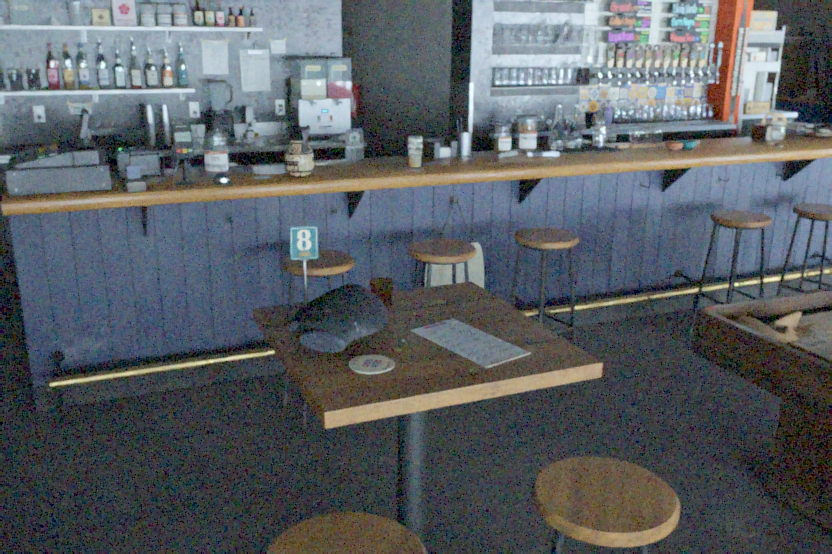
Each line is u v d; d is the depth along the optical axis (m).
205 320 4.018
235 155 5.827
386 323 2.021
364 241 4.244
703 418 3.819
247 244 3.995
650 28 7.308
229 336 4.092
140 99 6.047
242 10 6.160
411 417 1.986
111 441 3.542
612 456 3.469
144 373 3.755
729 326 2.699
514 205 4.553
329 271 3.480
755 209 5.307
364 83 8.893
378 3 8.250
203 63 6.153
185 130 3.615
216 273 3.973
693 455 3.485
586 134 7.103
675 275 5.181
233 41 6.197
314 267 3.487
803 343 2.651
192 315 3.984
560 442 3.581
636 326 4.991
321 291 4.226
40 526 2.939
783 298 2.958
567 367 1.772
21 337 4.697
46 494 3.139
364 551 1.606
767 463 3.428
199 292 3.966
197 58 6.127
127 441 3.544
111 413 3.796
